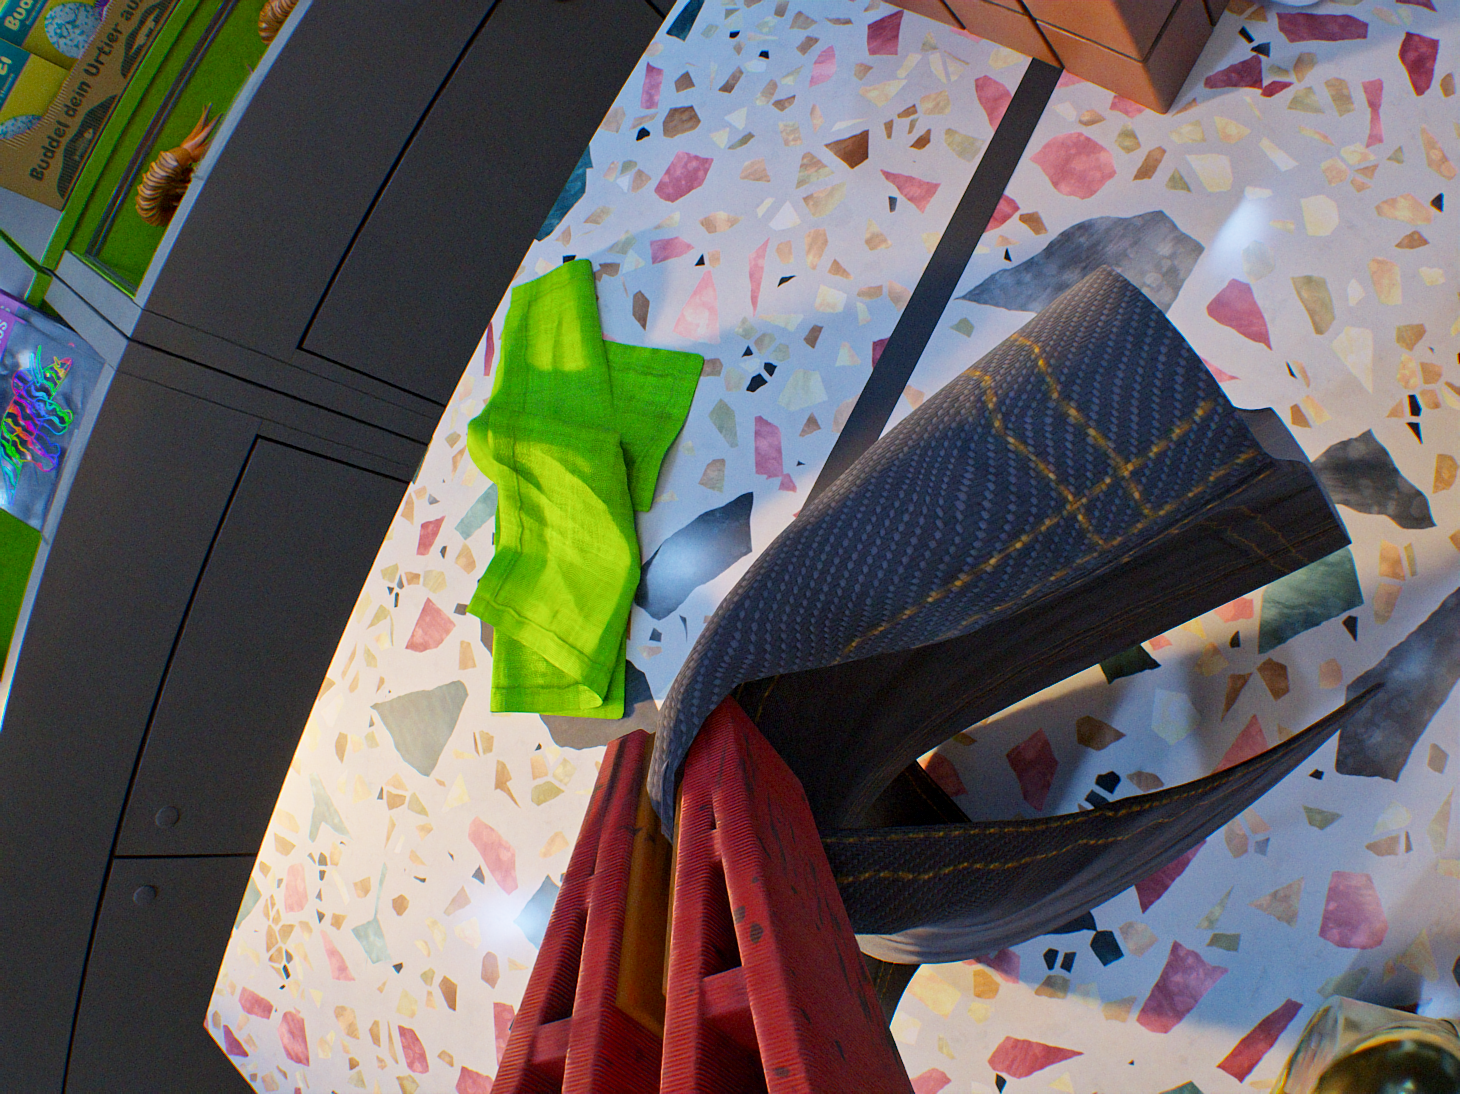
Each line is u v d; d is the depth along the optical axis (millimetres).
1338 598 309
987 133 395
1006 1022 337
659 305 455
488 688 464
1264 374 332
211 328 646
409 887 469
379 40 633
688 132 466
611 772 90
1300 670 312
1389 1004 274
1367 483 309
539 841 439
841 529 87
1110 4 282
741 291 436
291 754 890
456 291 812
